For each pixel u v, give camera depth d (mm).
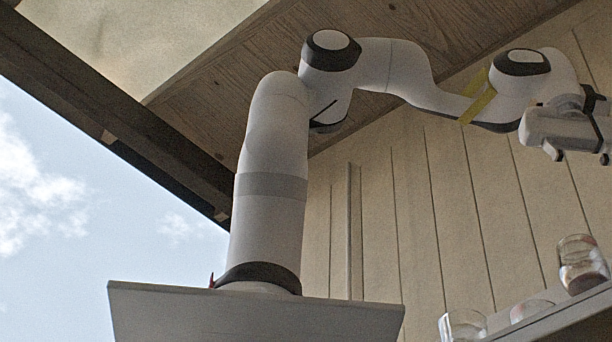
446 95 1556
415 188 2435
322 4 2593
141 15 2751
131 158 3215
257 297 834
